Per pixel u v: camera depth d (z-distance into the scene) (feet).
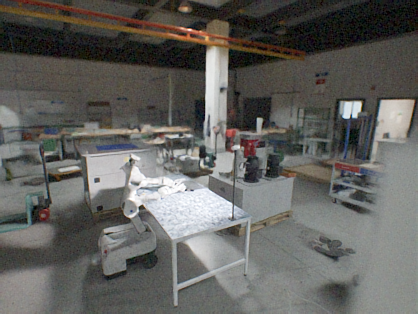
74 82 38.455
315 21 29.709
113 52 40.487
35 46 34.986
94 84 40.006
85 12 16.670
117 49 40.710
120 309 7.010
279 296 7.563
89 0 25.306
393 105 28.790
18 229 11.224
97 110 41.076
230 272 8.639
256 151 13.100
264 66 39.286
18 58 34.280
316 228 11.832
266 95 39.630
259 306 7.176
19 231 11.212
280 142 21.746
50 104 37.396
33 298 7.368
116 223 12.098
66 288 7.783
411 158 0.860
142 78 43.880
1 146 33.169
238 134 11.993
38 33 34.469
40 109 36.863
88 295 7.509
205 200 9.193
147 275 8.431
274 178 12.185
